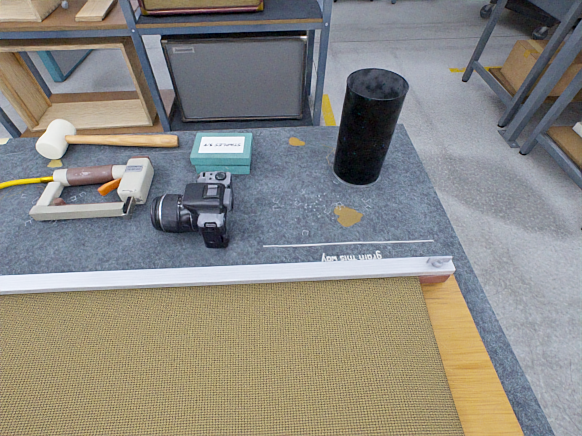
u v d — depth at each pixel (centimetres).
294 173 67.8
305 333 42.3
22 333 42.7
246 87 191.7
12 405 38.2
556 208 170.0
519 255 152.2
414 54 282.3
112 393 39.4
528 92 202.5
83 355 41.2
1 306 45.2
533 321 132.4
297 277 45.8
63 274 46.5
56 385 39.7
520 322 132.2
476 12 339.9
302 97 194.9
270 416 38.0
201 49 173.6
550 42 174.2
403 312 43.9
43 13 158.2
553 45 173.0
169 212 53.6
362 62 274.1
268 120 209.7
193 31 158.4
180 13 156.4
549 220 165.1
